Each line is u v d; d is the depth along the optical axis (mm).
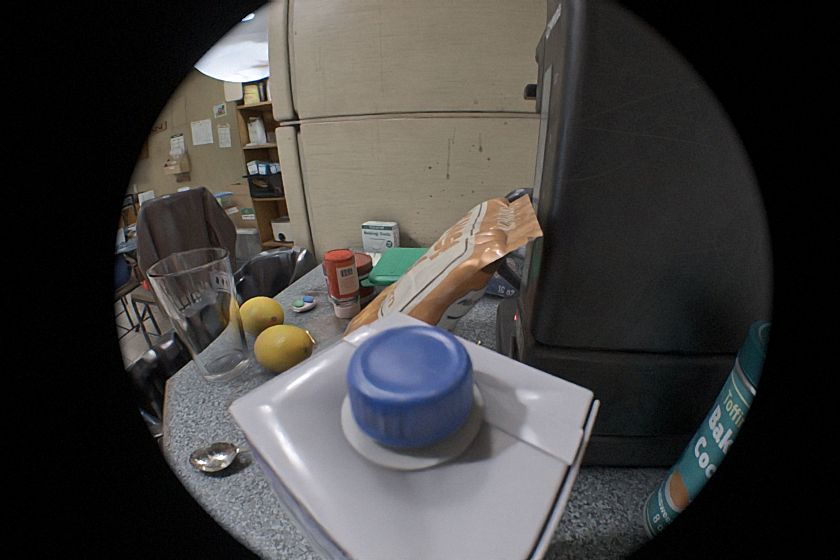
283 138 712
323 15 576
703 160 122
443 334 66
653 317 162
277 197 2204
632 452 214
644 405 191
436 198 726
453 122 648
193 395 294
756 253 135
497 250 127
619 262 151
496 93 609
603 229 145
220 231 1693
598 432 208
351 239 807
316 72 635
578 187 139
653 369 177
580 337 175
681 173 127
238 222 2428
